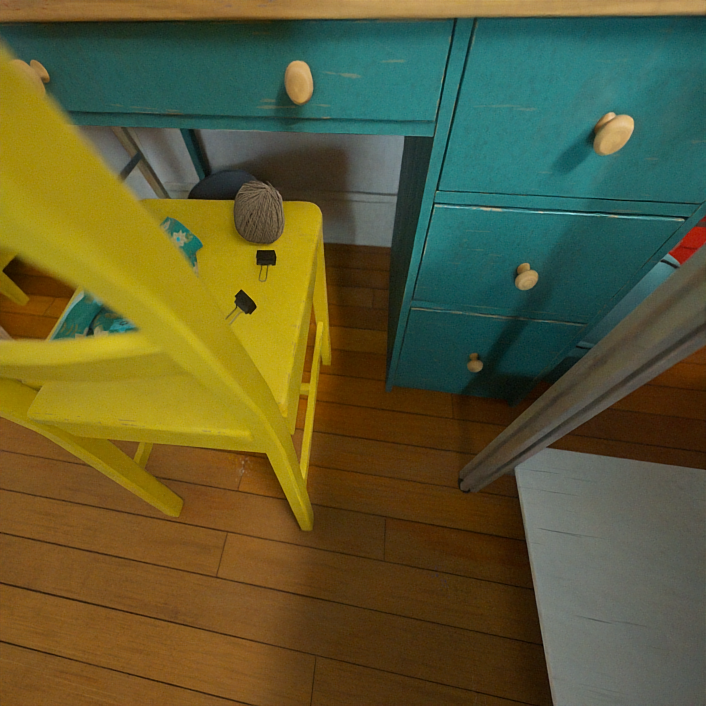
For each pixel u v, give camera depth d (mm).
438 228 461
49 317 1084
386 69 327
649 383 870
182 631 641
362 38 311
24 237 95
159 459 820
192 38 331
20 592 686
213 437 377
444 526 716
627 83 307
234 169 984
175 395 391
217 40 329
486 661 599
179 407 383
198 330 177
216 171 1076
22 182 83
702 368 886
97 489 789
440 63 316
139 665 617
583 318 558
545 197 405
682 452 775
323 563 689
